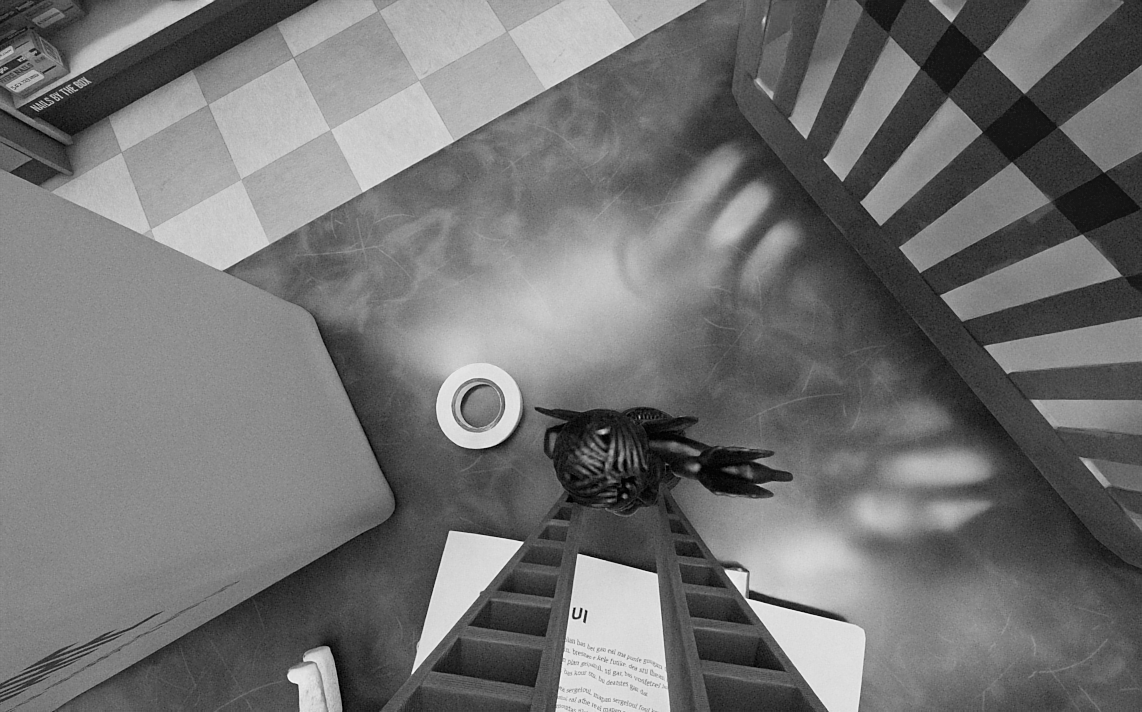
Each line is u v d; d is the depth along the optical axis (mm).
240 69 1398
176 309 172
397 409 261
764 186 267
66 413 116
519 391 253
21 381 110
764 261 259
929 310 230
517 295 268
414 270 277
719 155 273
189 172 1343
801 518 232
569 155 282
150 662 247
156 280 171
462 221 280
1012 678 211
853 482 233
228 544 139
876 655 218
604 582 230
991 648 214
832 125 215
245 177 1323
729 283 258
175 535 124
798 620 215
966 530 224
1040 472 226
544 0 1347
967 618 217
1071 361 231
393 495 249
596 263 267
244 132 1353
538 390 256
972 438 232
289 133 1338
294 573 249
